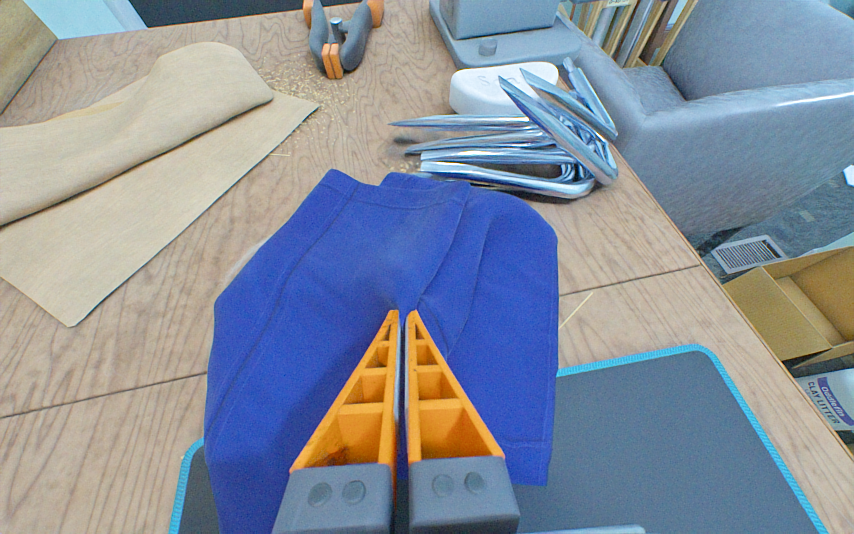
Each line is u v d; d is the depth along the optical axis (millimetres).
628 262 197
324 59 289
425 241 167
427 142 243
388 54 327
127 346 176
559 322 178
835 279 1062
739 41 822
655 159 596
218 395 144
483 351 166
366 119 274
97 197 228
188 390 164
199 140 259
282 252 186
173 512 135
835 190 1401
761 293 974
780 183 746
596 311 181
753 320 1001
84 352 175
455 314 160
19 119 284
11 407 162
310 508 62
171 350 175
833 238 1274
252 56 330
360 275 164
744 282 1013
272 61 325
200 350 174
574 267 196
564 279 192
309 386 152
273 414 142
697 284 189
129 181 235
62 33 380
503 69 263
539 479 136
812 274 1118
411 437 77
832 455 144
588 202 222
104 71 321
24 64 315
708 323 176
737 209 823
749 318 1011
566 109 179
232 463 129
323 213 209
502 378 158
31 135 240
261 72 315
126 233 211
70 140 241
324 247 194
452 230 170
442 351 156
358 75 308
